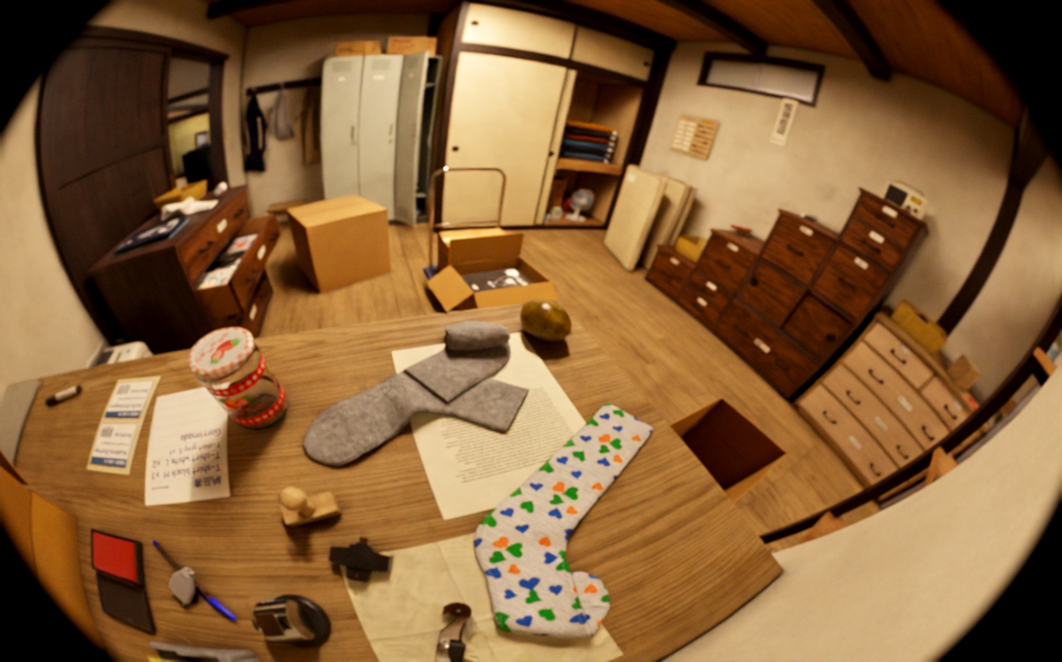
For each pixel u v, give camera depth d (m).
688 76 1.938
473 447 0.382
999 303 0.525
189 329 0.919
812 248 1.324
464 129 2.194
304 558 0.226
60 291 0.396
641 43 1.904
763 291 1.671
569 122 2.598
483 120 2.185
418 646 0.173
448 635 0.183
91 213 0.496
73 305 0.473
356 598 0.205
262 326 1.562
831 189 1.389
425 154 2.652
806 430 1.429
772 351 1.672
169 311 0.828
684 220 2.379
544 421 0.429
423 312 1.858
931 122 0.551
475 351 0.511
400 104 2.040
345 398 0.410
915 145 0.740
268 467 0.302
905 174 0.894
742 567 0.260
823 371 1.701
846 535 0.222
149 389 0.322
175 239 0.728
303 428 0.358
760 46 1.199
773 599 0.192
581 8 1.455
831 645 0.058
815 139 1.333
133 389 0.309
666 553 0.284
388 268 2.146
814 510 1.008
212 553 0.188
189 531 0.195
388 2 1.363
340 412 0.375
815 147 1.361
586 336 0.591
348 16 1.491
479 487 0.339
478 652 0.176
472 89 1.951
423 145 2.701
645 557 0.281
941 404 0.727
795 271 1.451
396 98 2.002
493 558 0.265
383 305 1.864
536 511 0.313
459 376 0.455
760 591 0.233
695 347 1.926
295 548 0.233
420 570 0.247
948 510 0.088
